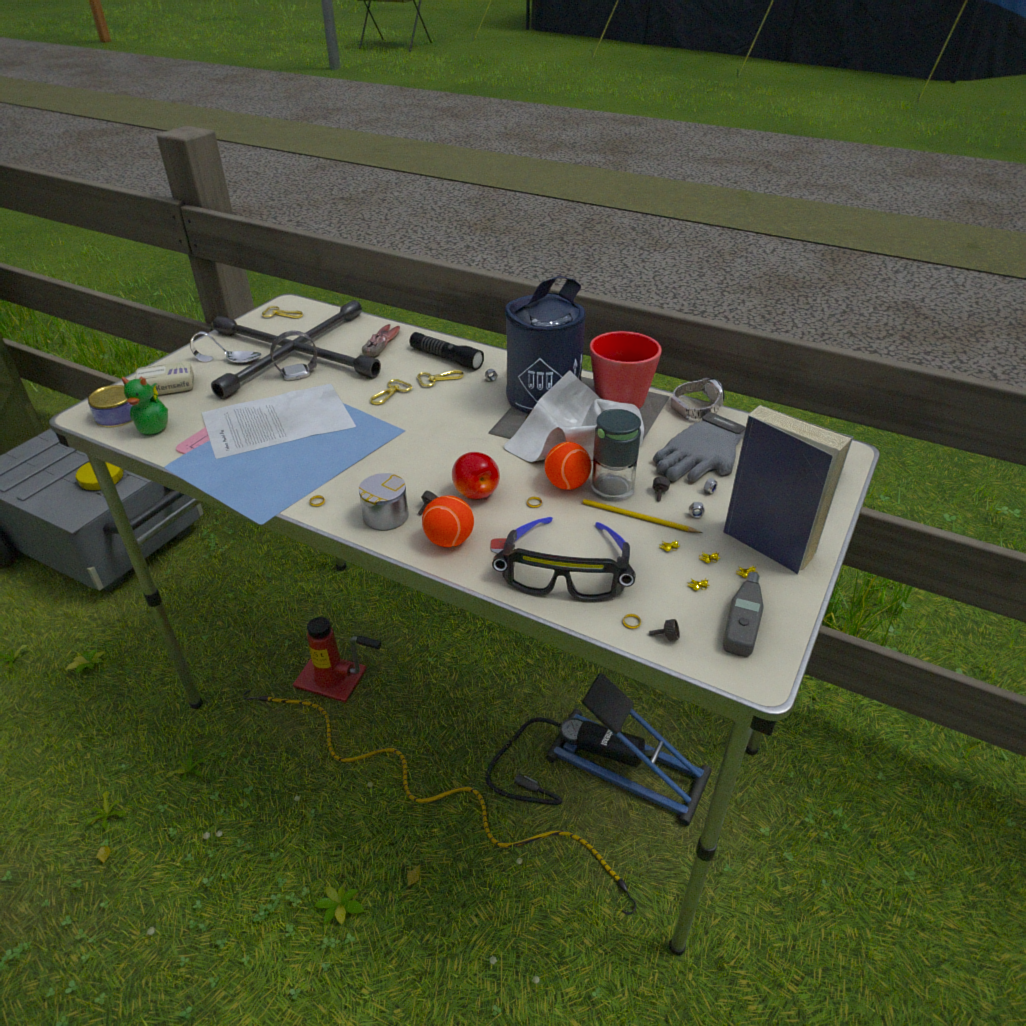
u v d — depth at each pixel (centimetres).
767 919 135.2
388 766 158.4
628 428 101.5
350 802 152.3
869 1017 123.6
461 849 145.0
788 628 90.0
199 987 127.2
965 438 120.5
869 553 139.8
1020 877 140.6
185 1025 123.0
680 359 136.7
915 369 118.7
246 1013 124.3
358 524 104.4
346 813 149.9
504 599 93.7
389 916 135.7
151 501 195.4
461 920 135.2
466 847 145.2
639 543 101.4
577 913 135.4
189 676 163.8
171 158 172.5
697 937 132.9
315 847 145.3
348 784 155.3
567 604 93.0
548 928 134.1
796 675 84.8
